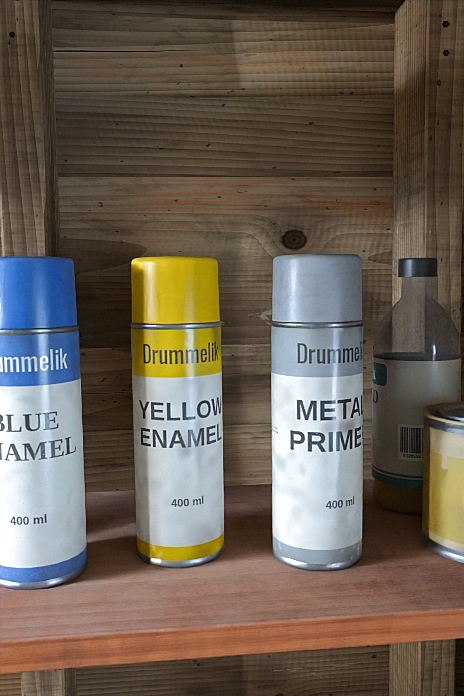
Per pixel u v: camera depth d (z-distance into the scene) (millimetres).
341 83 729
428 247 660
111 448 737
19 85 603
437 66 643
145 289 456
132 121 706
